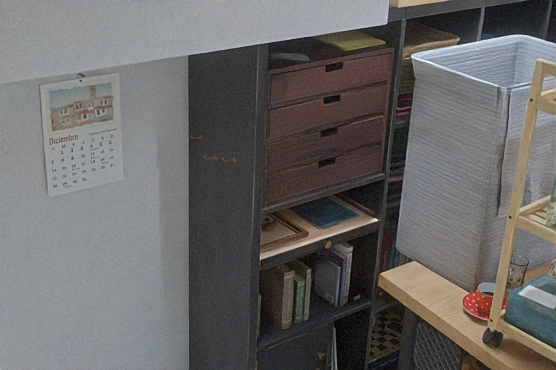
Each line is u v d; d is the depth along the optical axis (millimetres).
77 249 2509
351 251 2777
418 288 2571
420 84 2527
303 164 2453
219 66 2352
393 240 2898
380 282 2648
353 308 2833
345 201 2874
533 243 2654
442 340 2513
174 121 2553
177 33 1695
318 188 2525
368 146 2599
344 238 2668
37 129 2287
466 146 2431
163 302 2794
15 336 2489
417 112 2564
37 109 2265
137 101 2447
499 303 2231
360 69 2451
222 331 2693
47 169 2339
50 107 2275
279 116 2323
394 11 2423
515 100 2299
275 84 2272
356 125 2528
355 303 2862
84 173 2416
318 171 2499
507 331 2232
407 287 2574
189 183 2654
